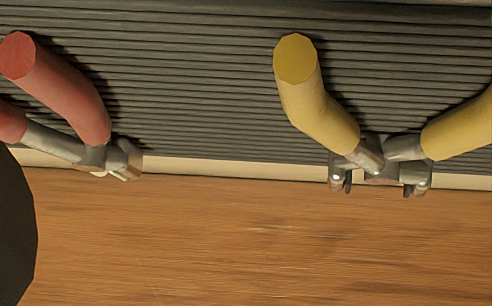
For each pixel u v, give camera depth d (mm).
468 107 314
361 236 486
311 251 488
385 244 484
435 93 320
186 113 367
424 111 342
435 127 334
